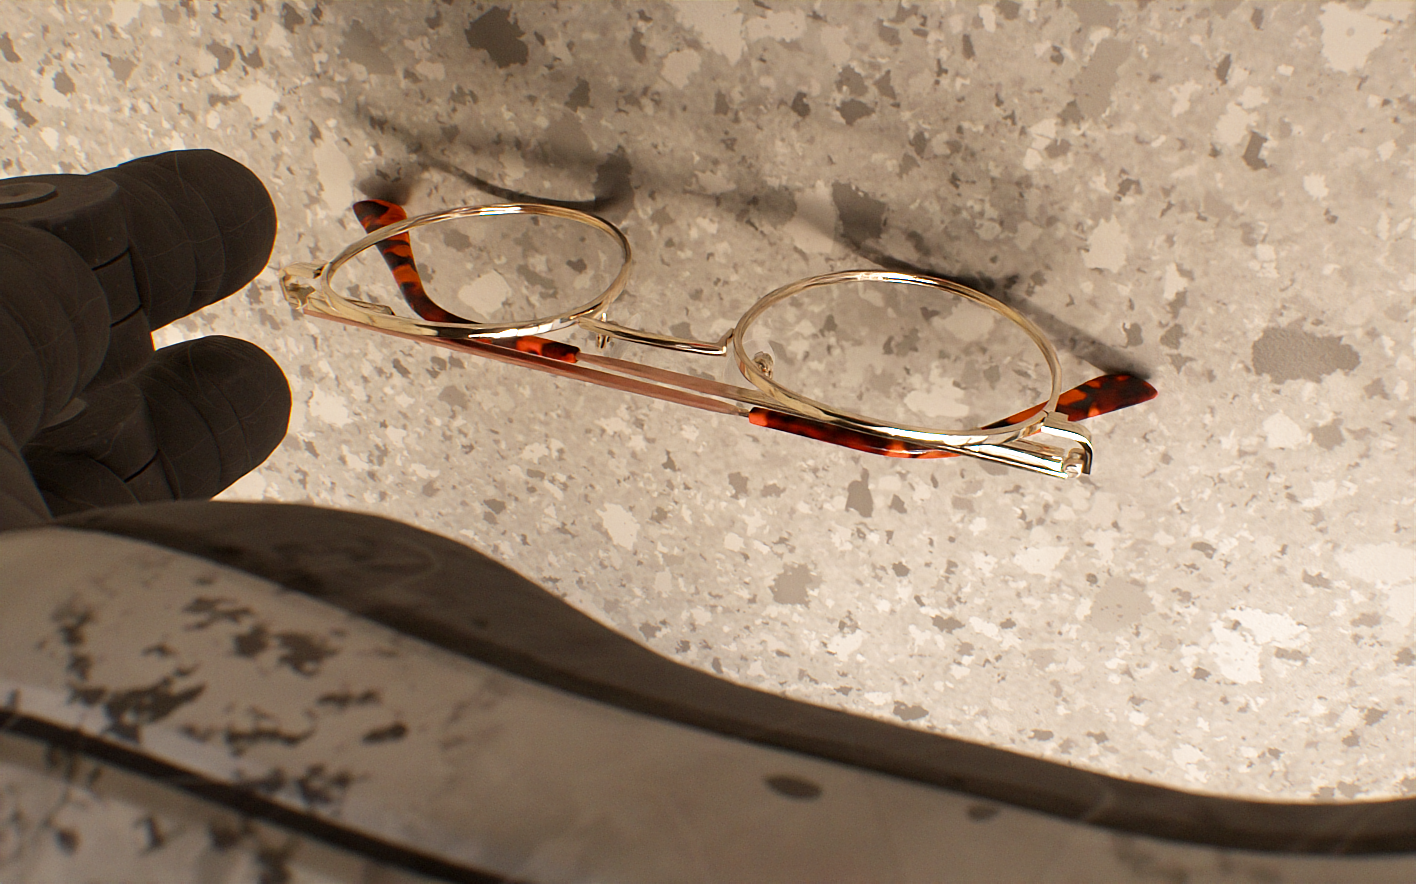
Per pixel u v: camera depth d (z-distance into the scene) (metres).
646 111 0.219
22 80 0.255
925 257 0.216
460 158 0.234
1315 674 0.230
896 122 0.207
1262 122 0.191
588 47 0.217
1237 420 0.213
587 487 0.259
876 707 0.263
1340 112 0.187
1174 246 0.203
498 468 0.264
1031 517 0.232
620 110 0.220
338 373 0.265
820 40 0.205
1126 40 0.191
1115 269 0.207
